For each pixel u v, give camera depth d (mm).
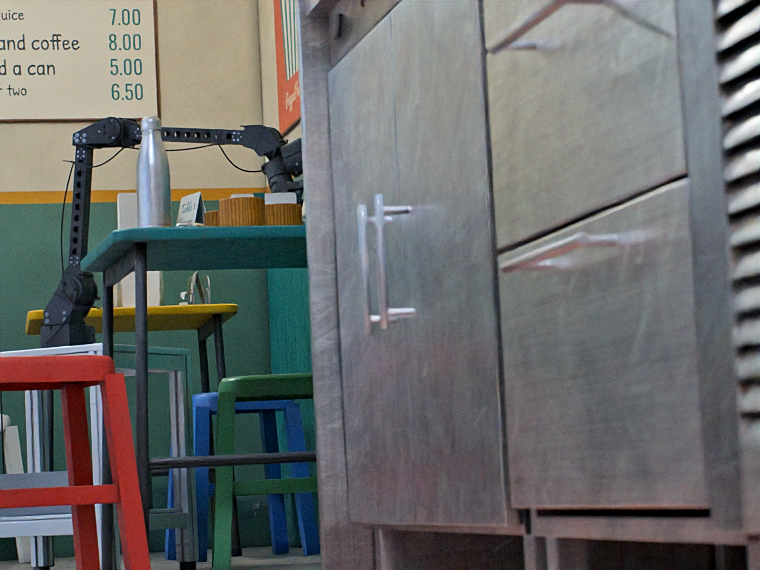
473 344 2366
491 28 2265
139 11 7009
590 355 1978
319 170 3077
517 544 3087
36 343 6827
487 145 2307
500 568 3077
